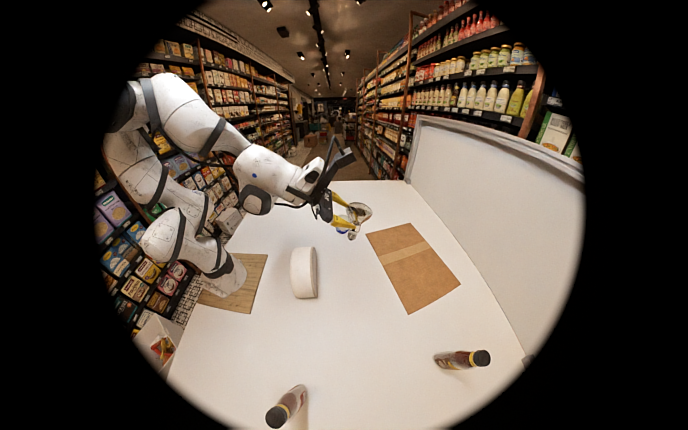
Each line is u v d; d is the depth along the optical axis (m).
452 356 0.222
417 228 0.754
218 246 0.398
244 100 2.023
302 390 0.220
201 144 0.222
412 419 0.163
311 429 0.158
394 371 0.278
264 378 0.254
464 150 0.579
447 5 0.423
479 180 0.513
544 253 0.233
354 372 0.285
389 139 2.064
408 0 0.739
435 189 0.852
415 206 0.920
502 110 0.422
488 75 0.414
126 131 0.132
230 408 0.164
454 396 0.184
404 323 0.390
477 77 0.501
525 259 0.297
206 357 0.259
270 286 0.502
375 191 1.078
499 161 0.400
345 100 12.669
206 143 0.227
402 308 0.433
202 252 0.331
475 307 0.384
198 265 0.340
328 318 0.418
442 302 0.428
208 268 0.364
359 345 0.348
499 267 0.400
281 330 0.377
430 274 0.526
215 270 0.384
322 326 0.396
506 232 0.385
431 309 0.415
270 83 2.843
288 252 0.640
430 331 0.356
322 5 0.934
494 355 0.235
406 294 0.470
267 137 3.265
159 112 0.141
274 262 0.593
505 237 0.388
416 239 0.686
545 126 0.249
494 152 0.417
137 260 0.581
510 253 0.360
